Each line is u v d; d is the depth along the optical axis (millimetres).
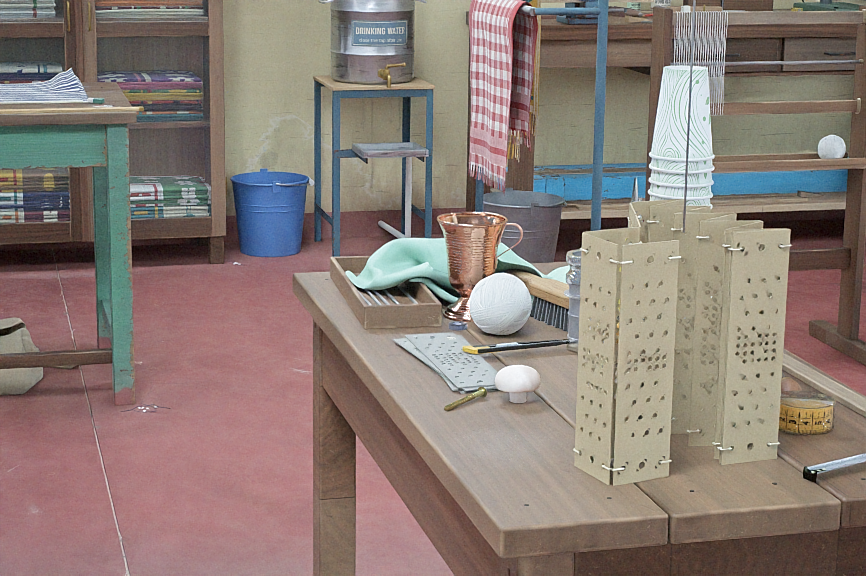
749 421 1735
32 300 5649
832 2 6869
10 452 4171
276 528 3710
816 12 4901
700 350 1767
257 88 6484
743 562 1659
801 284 6015
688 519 1602
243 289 5837
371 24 6165
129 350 4524
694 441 1789
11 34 5835
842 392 1960
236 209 6356
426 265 2333
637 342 1647
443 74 6647
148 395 4640
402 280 2355
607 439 1665
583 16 5969
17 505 3824
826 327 5258
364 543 3633
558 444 1790
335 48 6258
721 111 4897
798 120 7051
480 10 4660
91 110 4361
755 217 7099
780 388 1738
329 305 2354
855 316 5100
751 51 6239
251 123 6508
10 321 4788
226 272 6082
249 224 6311
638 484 1680
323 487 2547
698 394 1778
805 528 1635
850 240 5091
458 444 1785
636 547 1627
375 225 6713
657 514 1597
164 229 6107
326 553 2571
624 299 1631
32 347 4775
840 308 5169
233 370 4884
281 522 3744
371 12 6154
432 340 2154
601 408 1670
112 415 4466
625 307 1633
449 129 6701
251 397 4635
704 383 1776
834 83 7054
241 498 3885
